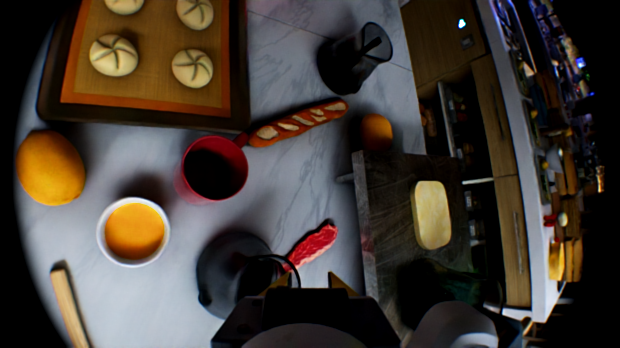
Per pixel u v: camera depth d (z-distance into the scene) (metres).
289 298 0.136
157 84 0.371
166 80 0.379
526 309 1.293
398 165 0.471
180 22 0.403
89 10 0.325
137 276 0.323
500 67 1.427
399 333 0.406
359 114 0.614
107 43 0.303
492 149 1.508
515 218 1.359
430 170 0.529
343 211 0.537
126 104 0.343
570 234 1.557
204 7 0.387
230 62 0.446
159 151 0.364
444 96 1.825
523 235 1.350
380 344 0.114
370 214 0.411
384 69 0.702
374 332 0.122
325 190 0.520
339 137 0.565
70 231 0.288
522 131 1.340
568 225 1.571
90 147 0.315
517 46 1.849
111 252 0.285
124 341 0.298
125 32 0.353
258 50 0.486
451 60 1.718
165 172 0.365
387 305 0.401
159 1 0.388
